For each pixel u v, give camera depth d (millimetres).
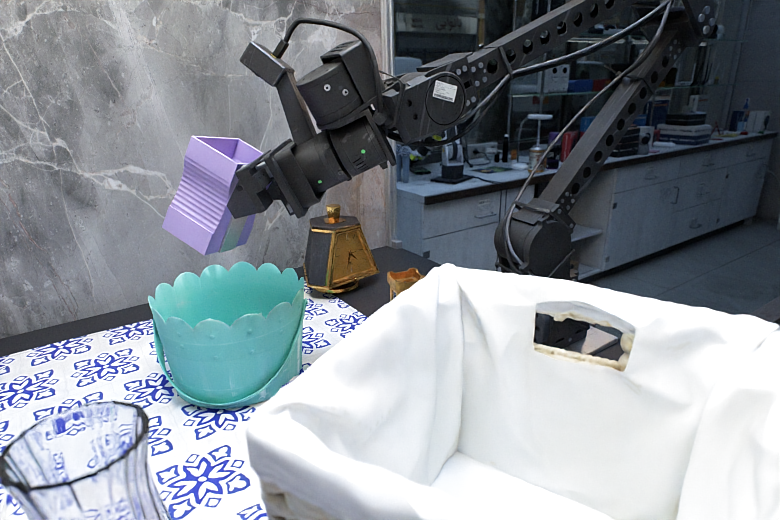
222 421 585
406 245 2146
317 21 490
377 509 217
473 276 440
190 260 931
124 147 819
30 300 801
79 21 741
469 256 2218
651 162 2860
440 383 450
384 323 365
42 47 725
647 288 2852
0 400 634
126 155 824
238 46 877
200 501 474
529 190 2327
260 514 447
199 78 855
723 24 3874
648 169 2861
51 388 656
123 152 820
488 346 432
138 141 828
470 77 533
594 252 2907
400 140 558
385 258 1103
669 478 375
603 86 3090
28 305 801
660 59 678
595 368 405
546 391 430
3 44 699
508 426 438
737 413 301
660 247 3194
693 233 3408
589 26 605
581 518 417
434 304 414
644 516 395
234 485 492
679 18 669
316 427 303
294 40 931
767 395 280
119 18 768
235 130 913
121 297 879
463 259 2201
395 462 379
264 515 446
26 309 801
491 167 2527
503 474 456
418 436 402
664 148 3036
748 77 4031
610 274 3057
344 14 973
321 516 255
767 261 3208
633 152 2794
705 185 3315
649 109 3504
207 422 584
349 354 329
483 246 2252
